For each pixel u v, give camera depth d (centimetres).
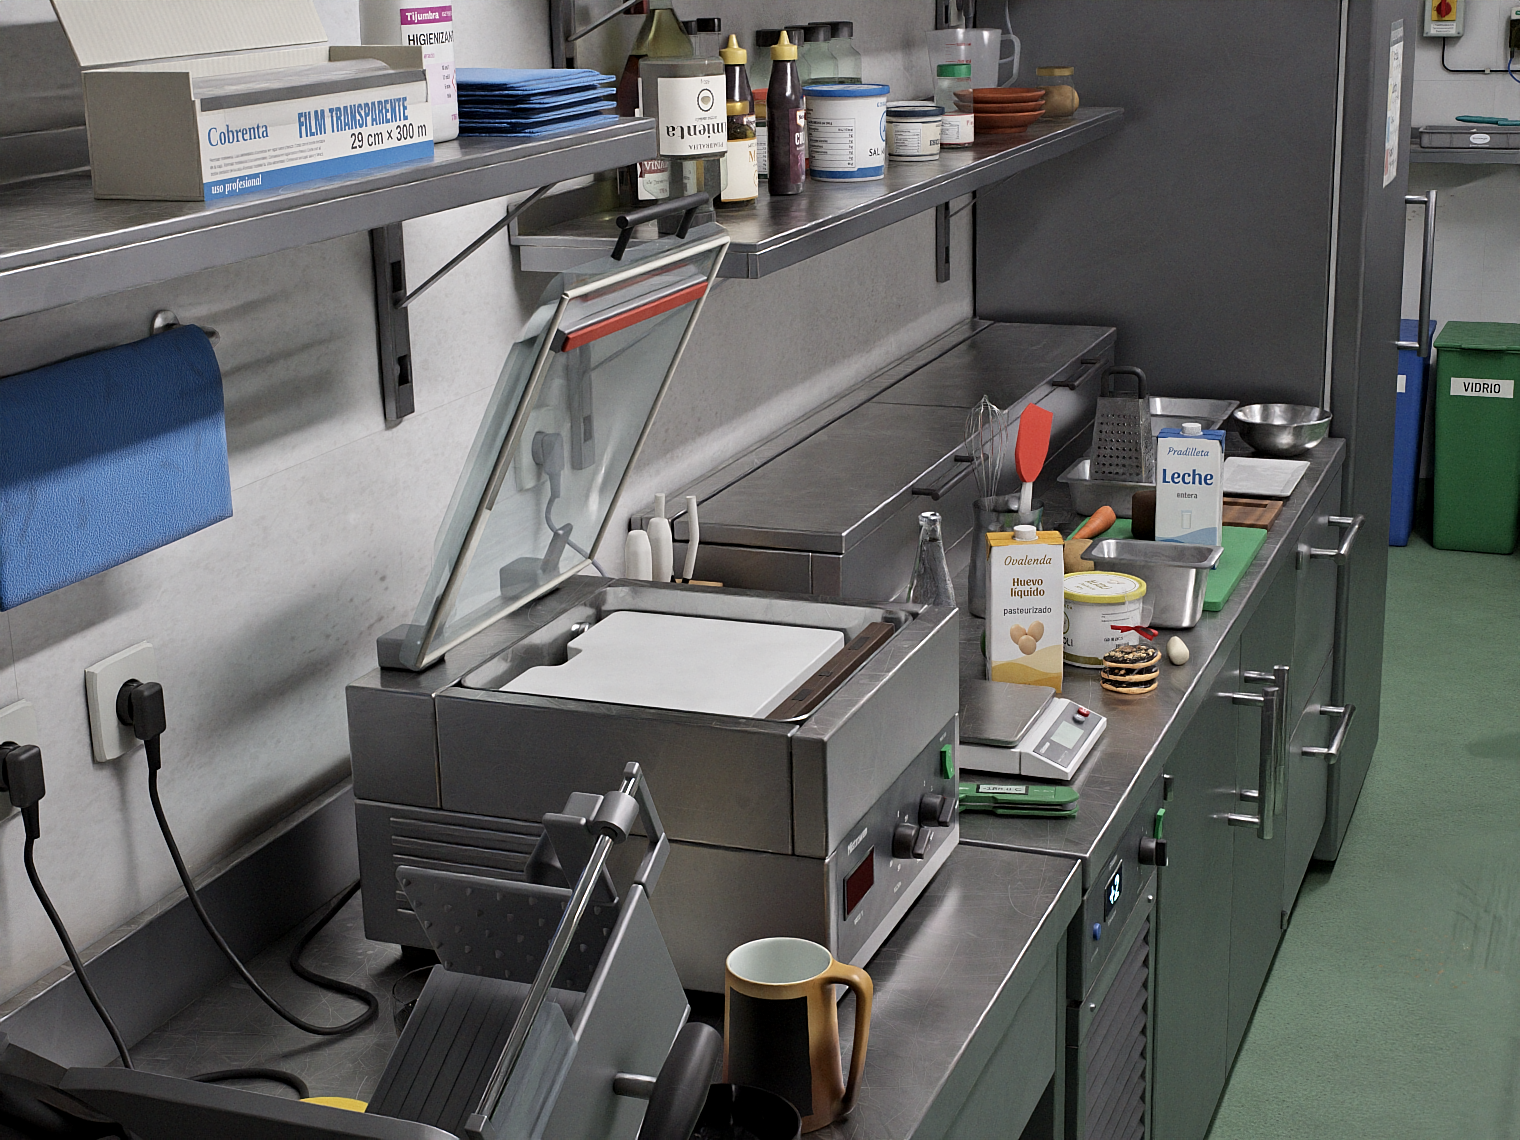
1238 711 317.5
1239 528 343.9
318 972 207.2
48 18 177.8
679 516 288.7
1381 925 414.9
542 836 145.5
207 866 207.1
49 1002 183.2
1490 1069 362.5
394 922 207.1
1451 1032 374.8
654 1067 138.7
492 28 245.2
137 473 179.6
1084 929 231.8
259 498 210.4
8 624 178.9
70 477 171.4
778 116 279.7
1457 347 637.5
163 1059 191.8
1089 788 246.7
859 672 202.4
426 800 202.1
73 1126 128.9
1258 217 405.6
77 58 158.3
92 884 191.5
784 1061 175.9
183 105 156.2
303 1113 119.1
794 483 303.4
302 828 217.0
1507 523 647.5
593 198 269.0
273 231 159.8
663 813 193.6
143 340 182.2
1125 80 407.6
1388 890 429.6
